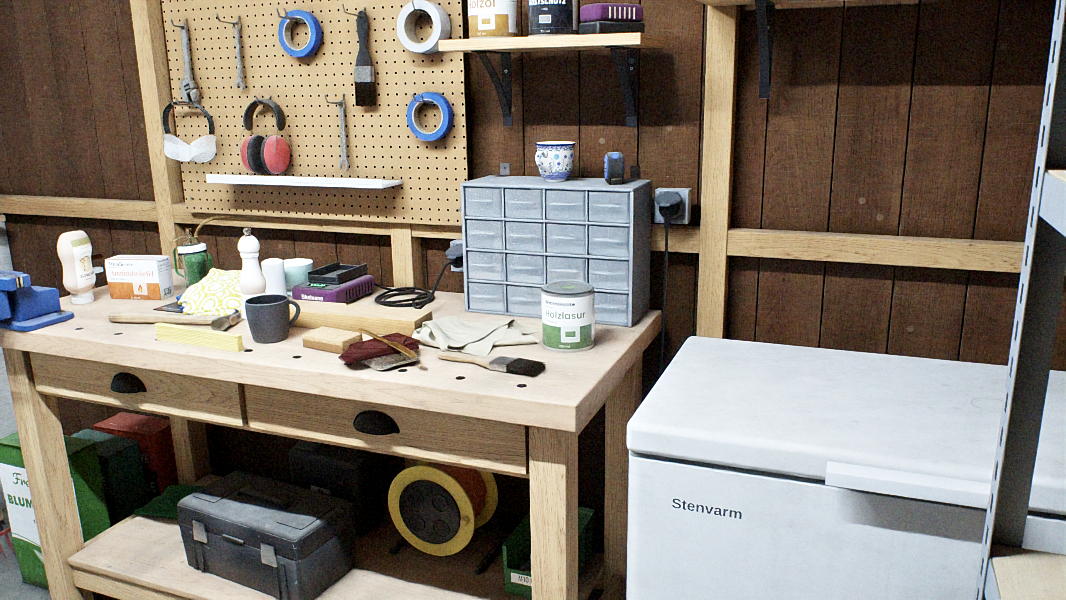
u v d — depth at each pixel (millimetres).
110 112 2477
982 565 879
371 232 2174
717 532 1360
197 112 2257
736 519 1341
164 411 1814
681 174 1881
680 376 1574
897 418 1361
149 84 2327
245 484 2083
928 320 1760
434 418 1546
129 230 2566
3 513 2813
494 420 1432
